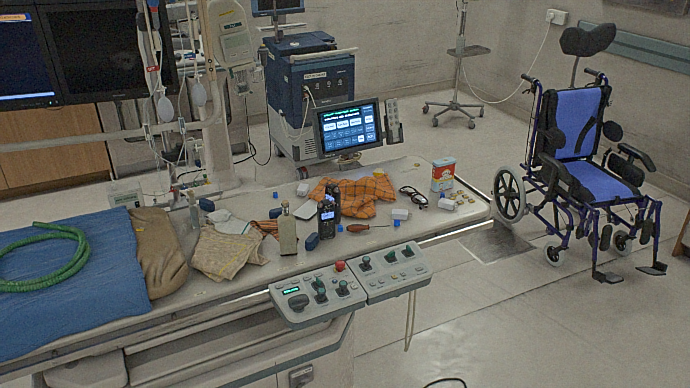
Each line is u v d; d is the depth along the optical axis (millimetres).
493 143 4203
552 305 2610
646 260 2917
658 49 3347
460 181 2103
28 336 1317
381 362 2304
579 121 2867
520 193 3021
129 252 1525
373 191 1914
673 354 2350
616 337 2432
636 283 2753
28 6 1904
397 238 1725
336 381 1820
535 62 4287
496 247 3015
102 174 3707
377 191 1910
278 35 3567
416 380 2222
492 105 4856
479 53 4185
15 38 1941
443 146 4161
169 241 1580
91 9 1966
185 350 1598
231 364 1616
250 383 1637
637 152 2772
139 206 1869
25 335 1313
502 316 2544
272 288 1499
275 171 3815
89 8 1963
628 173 2784
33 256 1514
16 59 1974
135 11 2016
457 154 4039
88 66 2057
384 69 4846
